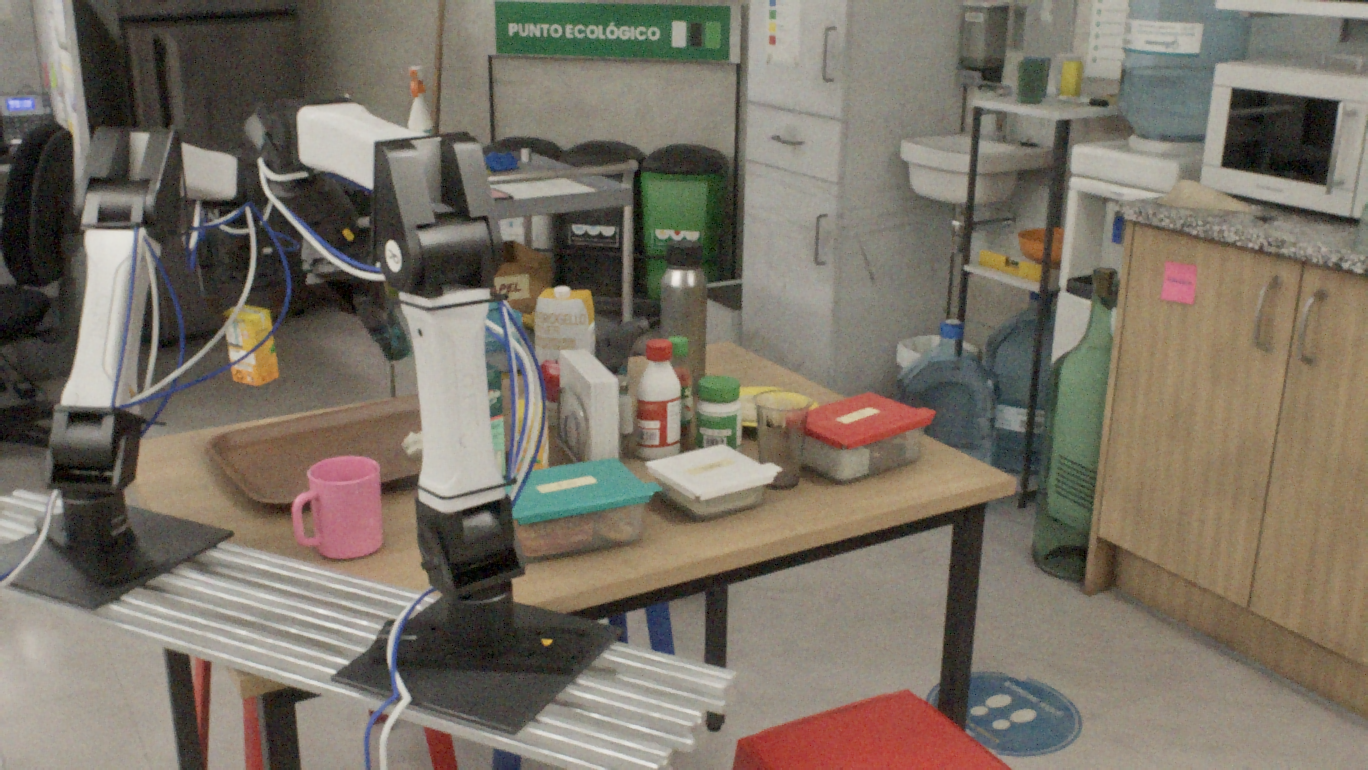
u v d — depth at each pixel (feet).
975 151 11.259
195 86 14.775
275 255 6.243
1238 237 8.201
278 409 13.562
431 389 3.883
